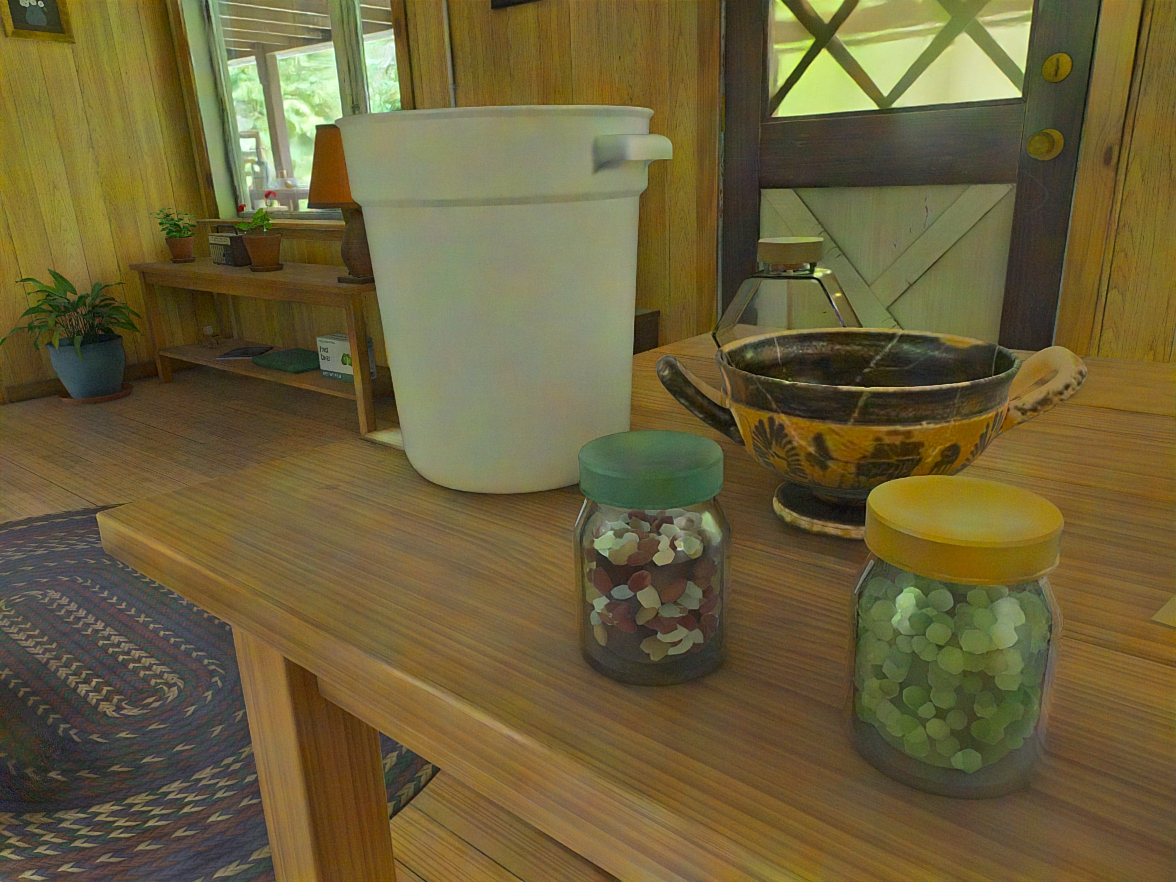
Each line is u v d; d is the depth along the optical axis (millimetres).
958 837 251
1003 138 1999
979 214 2077
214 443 3217
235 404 3763
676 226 2621
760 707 312
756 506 493
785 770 280
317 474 574
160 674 1714
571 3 2661
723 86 2409
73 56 3886
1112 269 1926
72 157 3945
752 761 284
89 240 4052
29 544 2360
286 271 3560
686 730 301
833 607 380
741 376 423
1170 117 1796
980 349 469
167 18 4148
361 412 3172
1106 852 245
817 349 521
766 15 2284
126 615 1952
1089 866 240
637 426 653
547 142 445
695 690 323
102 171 4045
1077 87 1884
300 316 4098
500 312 475
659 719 307
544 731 303
